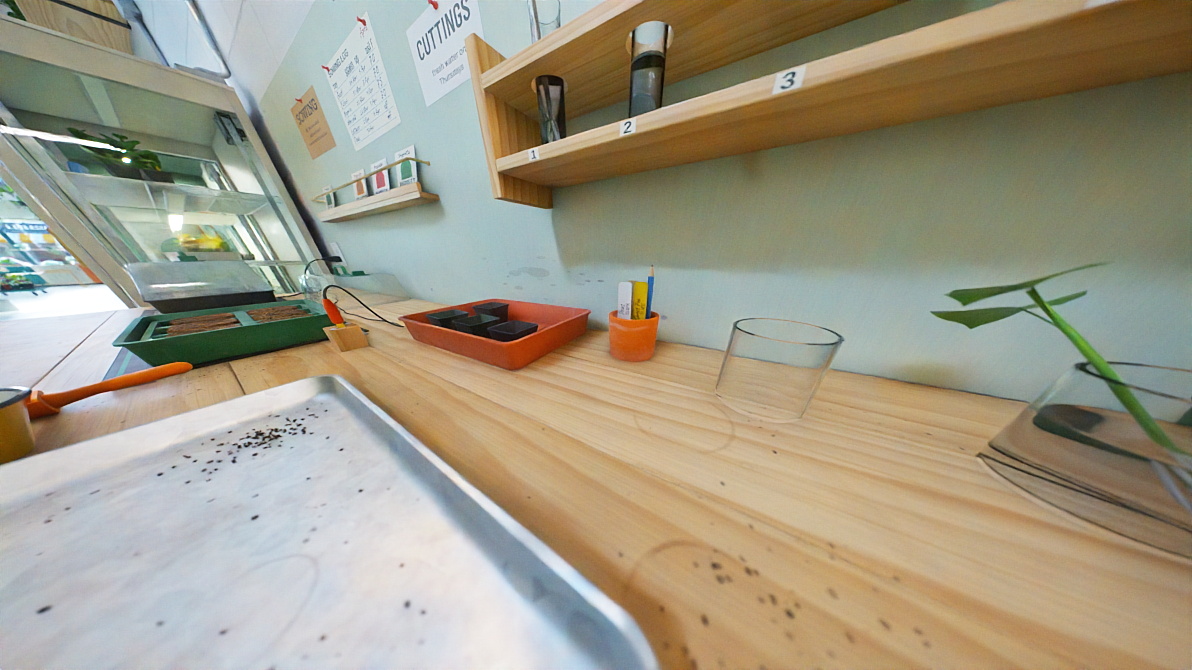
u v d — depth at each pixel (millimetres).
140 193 830
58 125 890
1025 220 178
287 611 93
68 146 1122
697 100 170
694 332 341
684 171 271
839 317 254
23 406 169
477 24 319
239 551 112
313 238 1054
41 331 467
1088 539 112
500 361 276
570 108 285
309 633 87
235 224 1639
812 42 193
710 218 276
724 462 156
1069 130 157
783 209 242
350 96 513
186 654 83
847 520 122
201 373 287
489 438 179
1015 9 106
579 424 193
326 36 476
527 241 428
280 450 170
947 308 214
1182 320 164
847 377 257
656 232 312
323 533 119
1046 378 202
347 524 122
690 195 277
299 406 219
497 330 318
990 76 136
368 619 90
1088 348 124
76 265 7615
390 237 675
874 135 196
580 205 350
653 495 136
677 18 176
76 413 216
